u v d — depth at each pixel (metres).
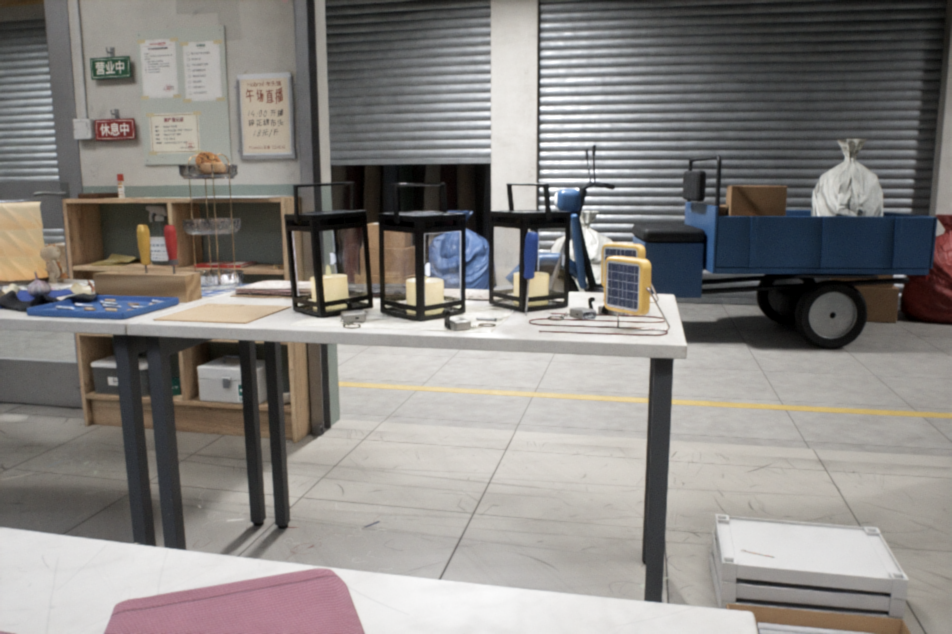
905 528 2.320
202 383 3.193
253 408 2.300
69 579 0.588
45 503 2.536
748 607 1.803
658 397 1.479
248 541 2.275
